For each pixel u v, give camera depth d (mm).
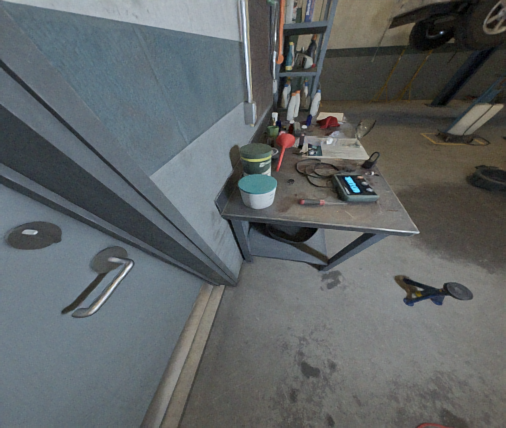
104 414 445
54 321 305
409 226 562
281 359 907
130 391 528
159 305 606
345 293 1141
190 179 401
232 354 930
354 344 942
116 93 206
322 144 1081
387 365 875
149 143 266
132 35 214
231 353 934
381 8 3833
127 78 216
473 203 1738
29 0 133
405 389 811
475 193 1852
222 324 1036
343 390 816
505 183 1737
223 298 1147
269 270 1283
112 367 446
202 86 389
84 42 169
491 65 4348
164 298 629
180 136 339
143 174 250
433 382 825
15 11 127
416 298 1057
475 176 1915
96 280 368
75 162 174
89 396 395
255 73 743
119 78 207
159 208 295
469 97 4734
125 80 214
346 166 828
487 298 1087
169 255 539
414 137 3057
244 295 1156
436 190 1916
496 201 1747
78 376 362
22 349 269
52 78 142
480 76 4556
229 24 474
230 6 463
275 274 1258
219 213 641
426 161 2405
